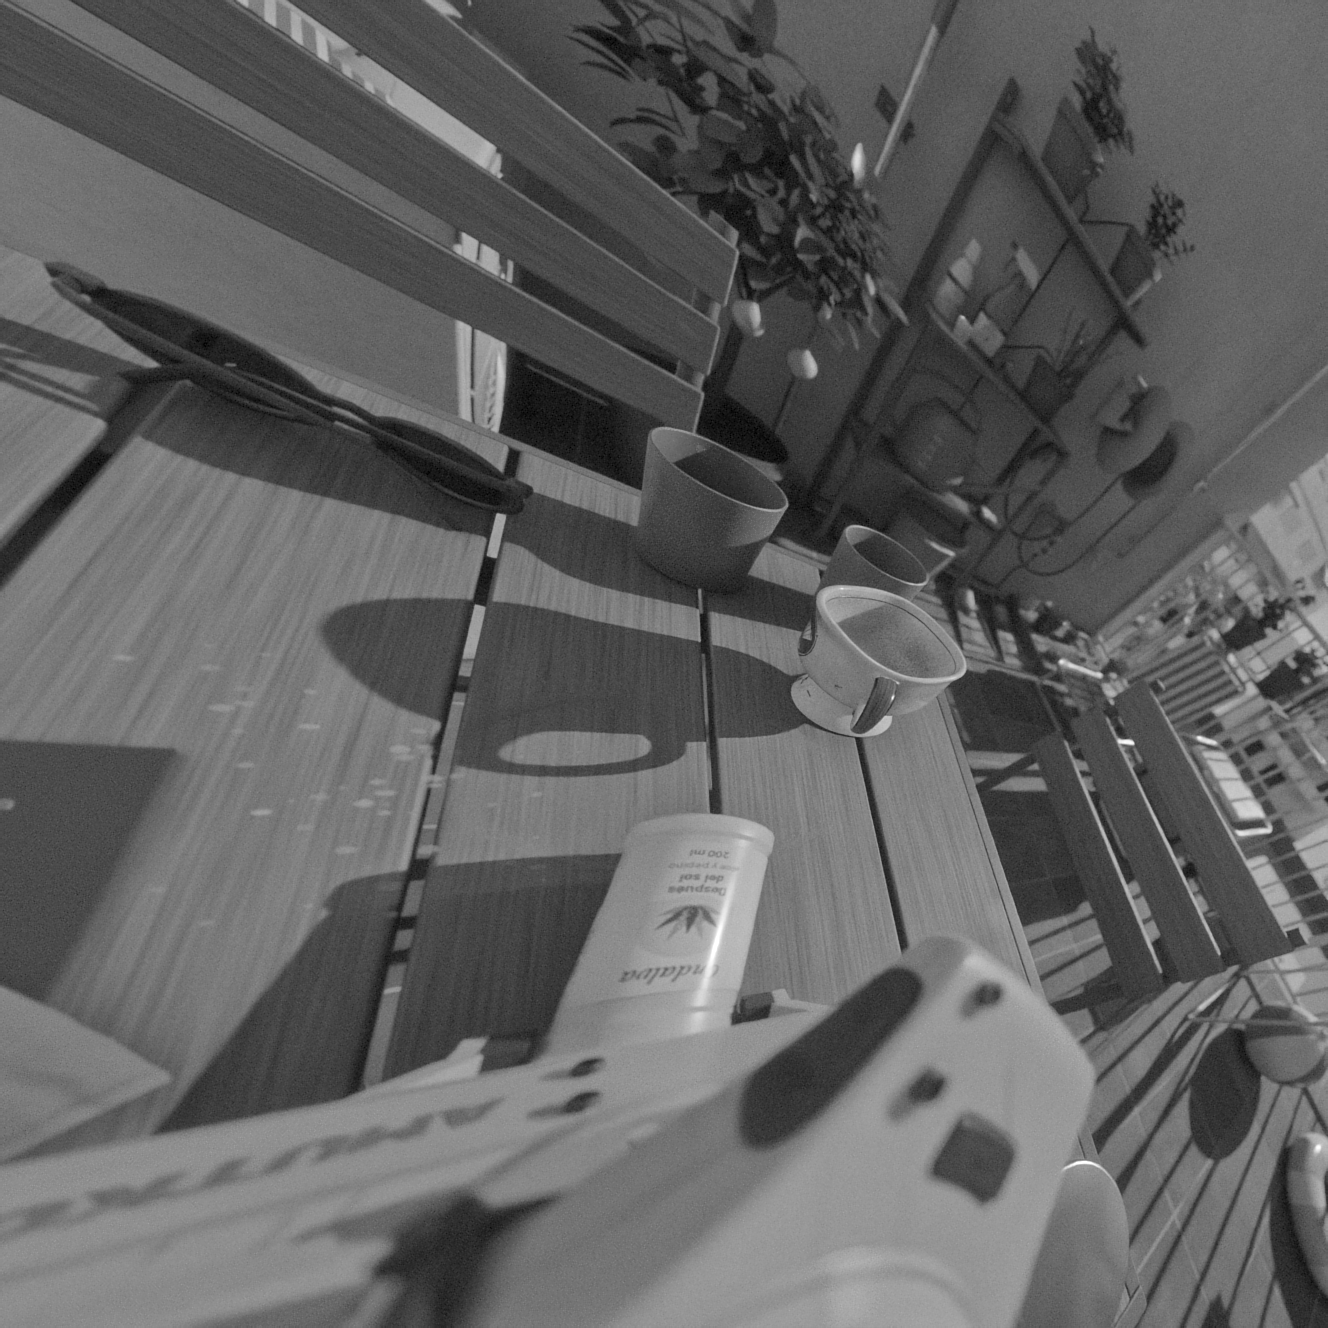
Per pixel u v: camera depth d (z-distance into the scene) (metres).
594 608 0.256
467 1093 0.105
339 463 0.212
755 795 0.261
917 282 1.171
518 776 0.196
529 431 1.003
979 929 0.317
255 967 0.133
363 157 0.342
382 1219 0.076
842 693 0.284
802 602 0.373
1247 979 1.897
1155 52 0.988
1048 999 1.134
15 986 0.110
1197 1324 0.944
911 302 1.201
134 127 0.303
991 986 0.085
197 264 0.463
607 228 0.961
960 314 1.269
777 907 0.237
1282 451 2.046
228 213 0.445
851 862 0.279
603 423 1.157
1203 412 1.759
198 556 0.168
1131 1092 1.155
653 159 0.709
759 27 0.682
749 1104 0.067
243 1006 0.129
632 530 0.300
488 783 0.188
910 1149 0.069
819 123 0.722
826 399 1.340
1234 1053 1.550
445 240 0.496
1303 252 1.402
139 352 0.187
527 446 0.282
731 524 0.277
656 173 0.712
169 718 0.146
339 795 0.161
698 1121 0.068
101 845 0.126
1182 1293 0.958
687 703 0.263
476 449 0.259
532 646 0.225
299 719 0.164
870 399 1.375
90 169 0.408
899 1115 0.069
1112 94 0.929
